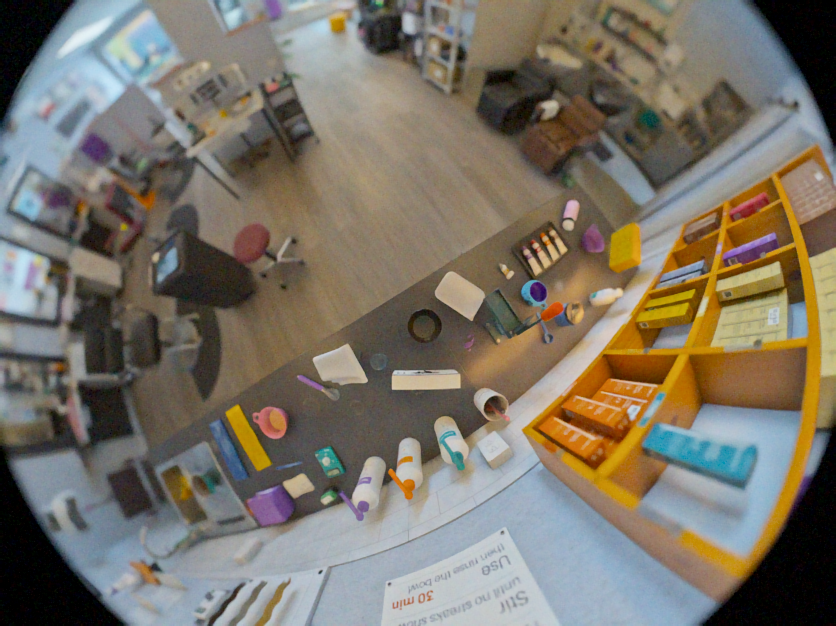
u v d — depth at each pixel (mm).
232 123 1324
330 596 215
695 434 118
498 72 1792
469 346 796
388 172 2086
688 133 1331
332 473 645
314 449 689
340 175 2080
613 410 274
